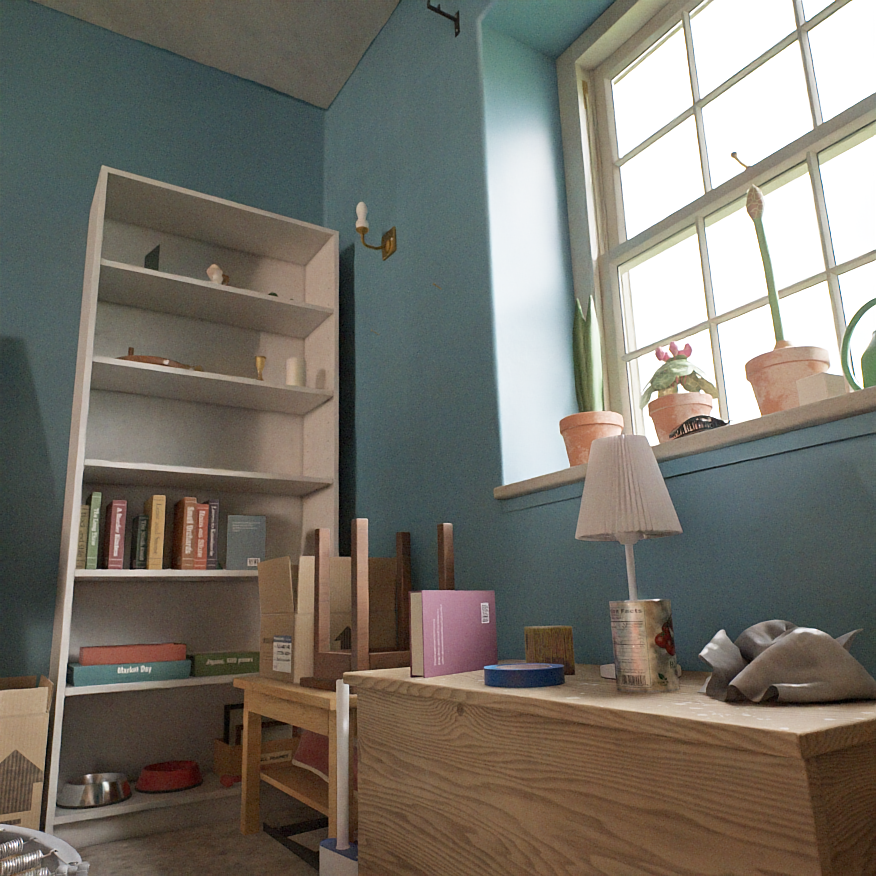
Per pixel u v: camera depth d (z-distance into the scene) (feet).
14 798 5.221
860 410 3.304
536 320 6.337
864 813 2.068
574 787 2.709
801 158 4.949
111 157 8.226
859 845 2.024
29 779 5.293
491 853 3.095
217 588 7.803
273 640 6.283
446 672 3.950
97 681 6.286
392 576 6.453
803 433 3.606
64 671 6.076
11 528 6.935
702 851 2.217
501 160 6.518
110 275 7.194
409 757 3.746
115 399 7.634
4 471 7.002
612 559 4.631
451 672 3.984
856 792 2.068
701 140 5.902
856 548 3.330
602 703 2.611
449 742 3.445
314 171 9.707
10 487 7.002
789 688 2.389
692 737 2.196
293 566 6.966
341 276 9.005
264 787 6.761
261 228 8.299
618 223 6.607
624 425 6.084
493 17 6.709
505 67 6.814
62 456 7.308
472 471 6.099
